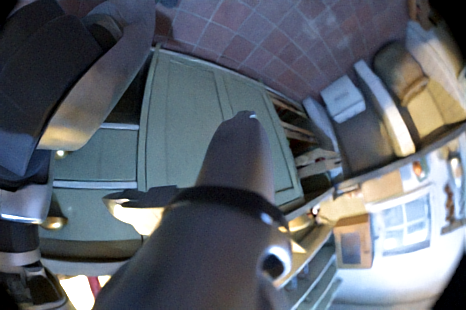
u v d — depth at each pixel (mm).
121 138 317
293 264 742
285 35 580
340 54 669
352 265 748
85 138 70
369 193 732
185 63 561
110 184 265
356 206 1043
